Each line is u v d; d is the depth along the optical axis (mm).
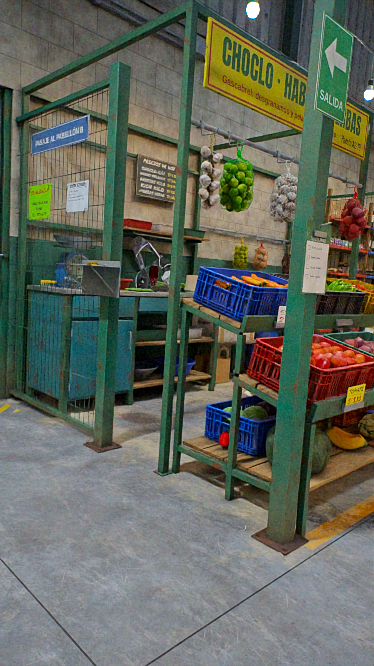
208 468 2525
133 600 1473
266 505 2152
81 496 2120
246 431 2289
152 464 2528
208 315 2229
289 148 5600
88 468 2424
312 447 1876
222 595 1524
